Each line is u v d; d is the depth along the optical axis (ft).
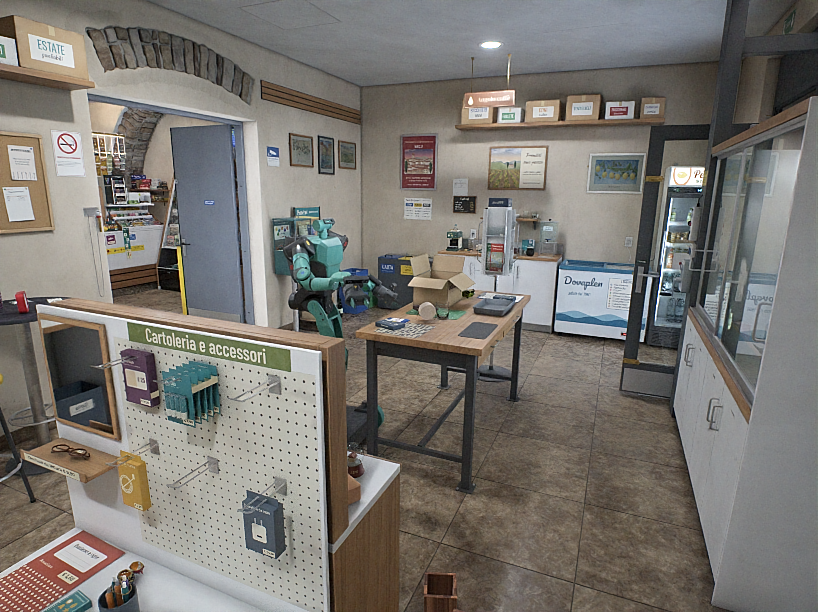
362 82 21.295
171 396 3.443
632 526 8.137
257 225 17.111
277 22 13.660
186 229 18.322
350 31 14.415
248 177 16.830
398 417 12.003
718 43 14.764
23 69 9.040
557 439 11.028
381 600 4.751
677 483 9.369
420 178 21.929
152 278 26.292
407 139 21.783
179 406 3.446
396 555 5.006
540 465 9.963
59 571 4.356
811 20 10.346
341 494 3.742
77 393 4.372
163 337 3.791
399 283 22.325
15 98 9.690
